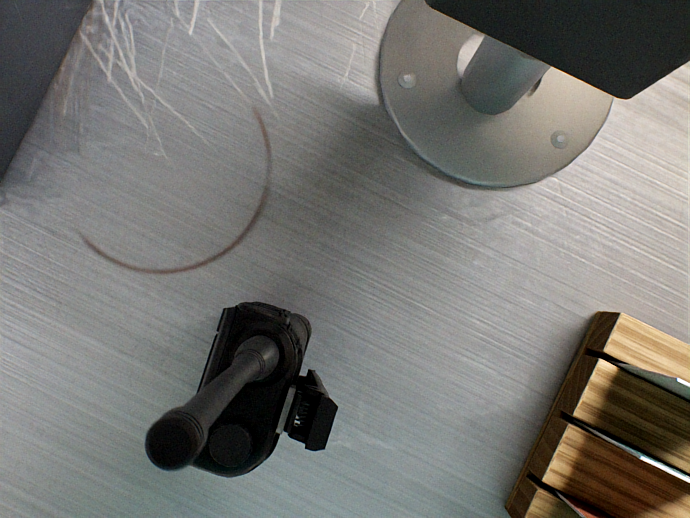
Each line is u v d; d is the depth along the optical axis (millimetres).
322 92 398
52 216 395
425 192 396
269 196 396
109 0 399
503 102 363
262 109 397
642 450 359
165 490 391
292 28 399
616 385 359
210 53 398
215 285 394
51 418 392
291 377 286
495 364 393
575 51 276
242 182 396
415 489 391
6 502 390
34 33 352
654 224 396
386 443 392
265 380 278
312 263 395
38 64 368
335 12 399
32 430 391
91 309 394
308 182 396
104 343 393
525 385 393
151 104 397
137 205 395
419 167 397
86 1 385
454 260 395
